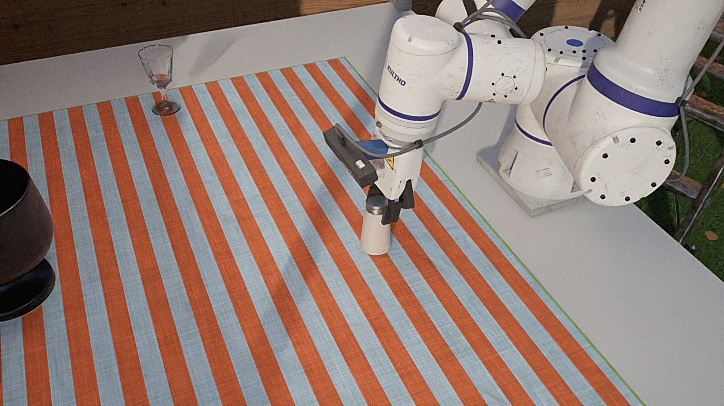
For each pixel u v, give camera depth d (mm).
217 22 2913
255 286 1191
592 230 1319
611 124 1069
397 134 1062
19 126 1563
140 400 1012
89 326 1118
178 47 1874
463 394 1028
